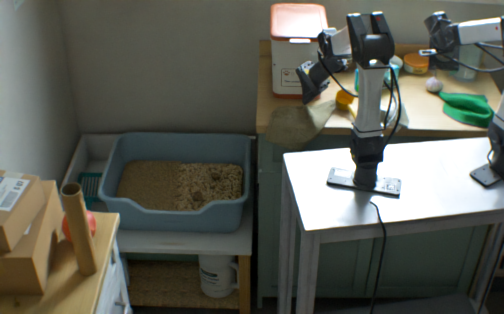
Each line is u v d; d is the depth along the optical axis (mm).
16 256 1296
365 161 1666
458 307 2180
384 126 1617
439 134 1959
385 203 1652
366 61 1514
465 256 2307
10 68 1817
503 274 2460
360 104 1606
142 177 2417
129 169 2462
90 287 1392
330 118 1987
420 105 2058
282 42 1940
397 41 2300
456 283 2395
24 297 1360
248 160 2328
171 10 2243
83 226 1337
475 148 1854
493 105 2068
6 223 1274
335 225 1584
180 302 2424
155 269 2561
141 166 2481
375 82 1551
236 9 2239
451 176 1745
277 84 2036
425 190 1695
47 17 2120
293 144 1951
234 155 2498
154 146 2484
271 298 2547
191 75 2400
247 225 2301
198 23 2273
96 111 2500
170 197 2332
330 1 2214
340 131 1960
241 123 2525
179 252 2208
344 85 2152
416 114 2014
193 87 2431
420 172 1758
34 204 1386
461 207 1640
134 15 2255
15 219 1309
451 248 2283
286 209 1895
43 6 2074
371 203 1642
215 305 2416
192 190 2373
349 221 1596
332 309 2502
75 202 1293
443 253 2298
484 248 2319
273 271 2362
